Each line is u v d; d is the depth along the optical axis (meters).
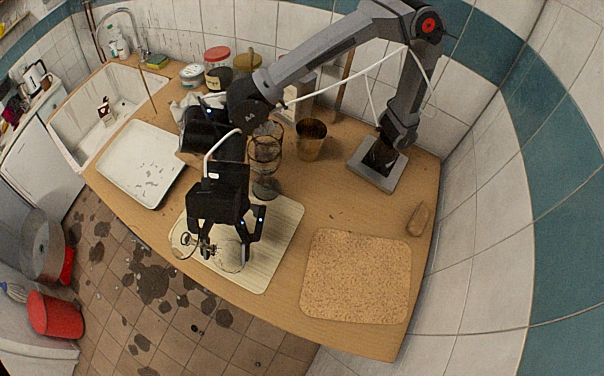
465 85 0.474
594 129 0.118
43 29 0.580
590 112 0.125
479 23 0.343
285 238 0.486
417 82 0.365
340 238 0.499
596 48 0.089
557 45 0.190
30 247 0.680
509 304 0.192
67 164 1.064
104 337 0.774
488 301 0.238
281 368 0.947
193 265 0.426
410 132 0.461
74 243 1.055
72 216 1.159
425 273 0.494
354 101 0.674
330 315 0.404
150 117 0.633
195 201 0.269
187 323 1.008
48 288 0.758
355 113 0.706
